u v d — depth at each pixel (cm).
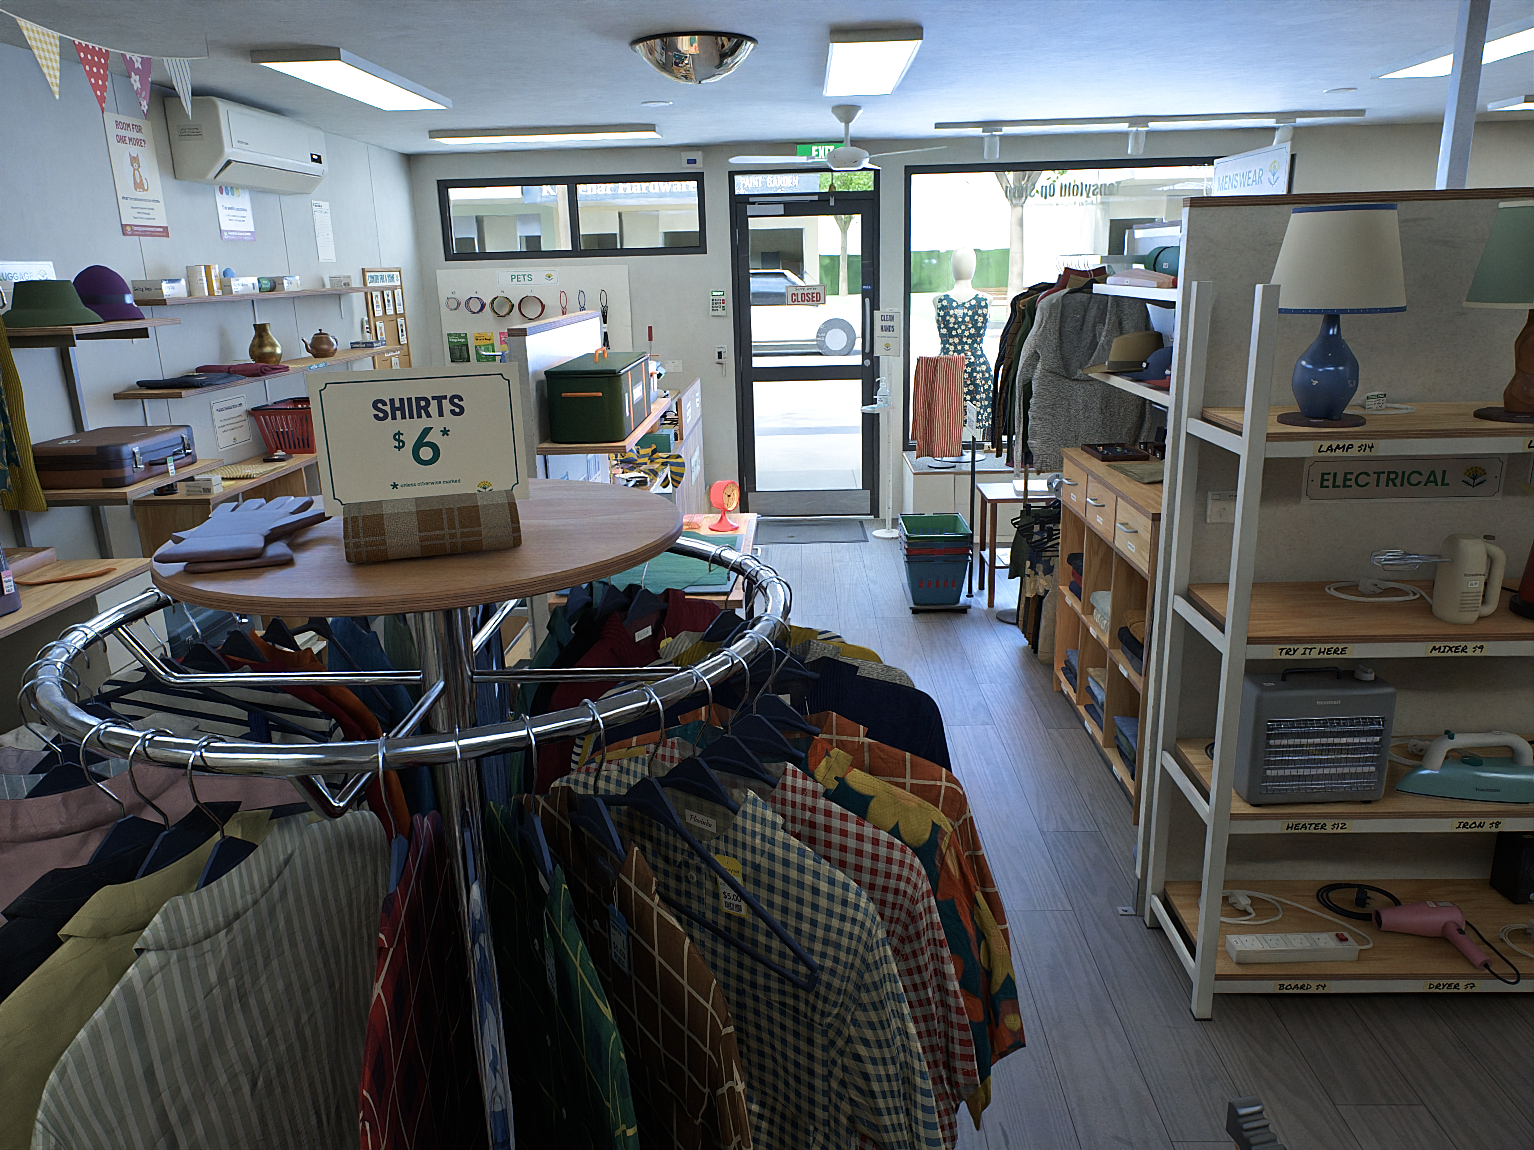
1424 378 250.5
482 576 98.0
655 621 158.4
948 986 98.9
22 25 252.9
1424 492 256.9
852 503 744.8
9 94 340.7
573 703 142.4
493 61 390.3
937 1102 102.7
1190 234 243.7
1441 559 226.6
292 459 475.1
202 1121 86.5
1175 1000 256.4
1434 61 422.7
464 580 96.9
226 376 420.9
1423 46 410.3
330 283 560.0
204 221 451.1
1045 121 600.0
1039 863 315.9
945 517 568.6
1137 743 329.5
